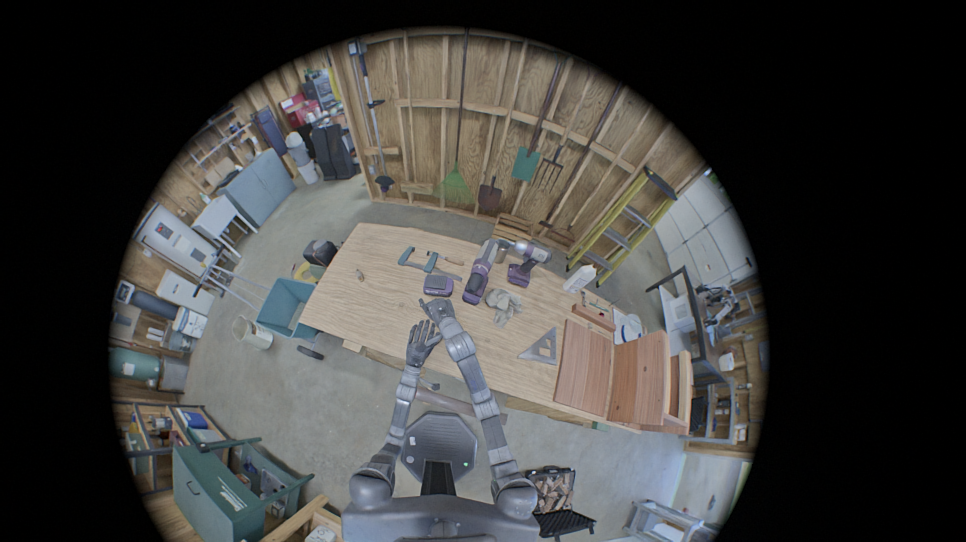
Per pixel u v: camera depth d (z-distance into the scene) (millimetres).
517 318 735
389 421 1383
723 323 940
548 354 704
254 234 1892
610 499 1191
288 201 2037
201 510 387
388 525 341
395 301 744
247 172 1190
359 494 374
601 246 1489
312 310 737
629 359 600
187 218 896
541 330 726
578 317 744
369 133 1026
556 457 1319
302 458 1289
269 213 1947
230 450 1186
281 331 970
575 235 1551
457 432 1136
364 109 781
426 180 1555
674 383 480
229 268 1759
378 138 1012
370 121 922
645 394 473
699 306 907
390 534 335
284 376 1439
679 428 396
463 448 1116
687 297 1151
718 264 874
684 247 1495
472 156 1171
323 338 1517
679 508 1017
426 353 621
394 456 603
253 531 538
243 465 976
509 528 339
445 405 1341
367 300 745
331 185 2068
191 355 1459
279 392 1406
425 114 843
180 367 1274
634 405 512
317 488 1236
